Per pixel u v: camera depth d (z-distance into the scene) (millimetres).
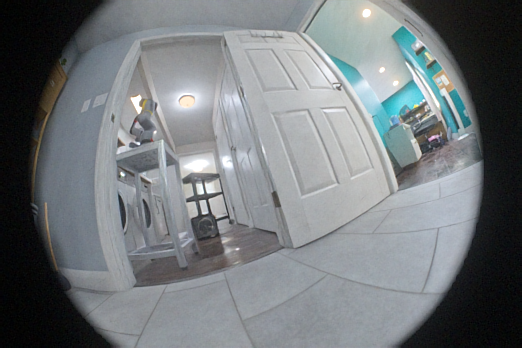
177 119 2814
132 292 366
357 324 130
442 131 1443
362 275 274
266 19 1292
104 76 613
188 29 1059
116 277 368
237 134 1617
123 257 465
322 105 932
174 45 1054
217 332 205
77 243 320
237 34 1096
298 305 266
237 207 2362
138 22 741
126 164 912
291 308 262
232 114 1673
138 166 1049
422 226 280
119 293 325
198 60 1687
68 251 262
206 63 1790
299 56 1086
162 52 1313
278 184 740
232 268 631
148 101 1070
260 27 1408
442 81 782
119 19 543
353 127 928
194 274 612
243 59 972
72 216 350
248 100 857
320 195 752
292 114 875
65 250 250
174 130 3142
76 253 294
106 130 551
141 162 1008
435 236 188
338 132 888
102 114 565
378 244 375
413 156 1217
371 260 315
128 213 1111
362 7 920
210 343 164
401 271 190
